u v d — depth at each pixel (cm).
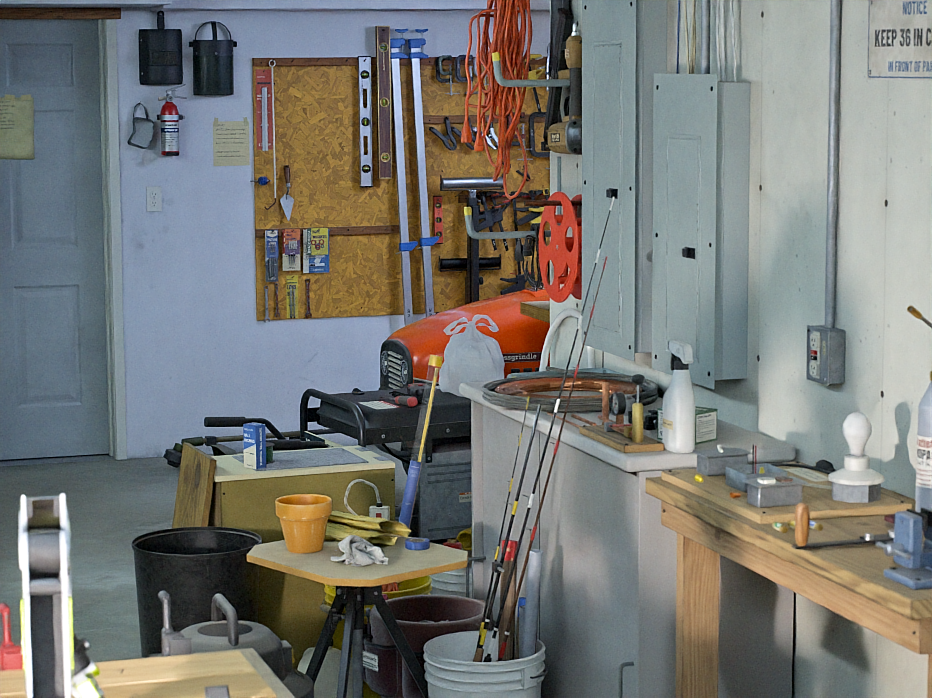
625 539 500.5
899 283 453.9
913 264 448.0
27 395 992.6
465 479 680.9
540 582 528.4
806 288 494.8
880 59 456.8
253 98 997.3
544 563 554.3
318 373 1024.2
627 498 498.2
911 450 452.2
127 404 997.6
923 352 445.7
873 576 383.5
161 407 1002.8
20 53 972.9
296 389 1021.9
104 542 825.1
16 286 984.8
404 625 559.0
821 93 483.4
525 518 532.8
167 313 998.3
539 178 1045.5
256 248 1006.4
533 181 1044.7
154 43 974.6
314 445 654.6
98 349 1000.0
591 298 597.5
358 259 1022.3
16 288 985.5
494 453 595.4
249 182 1002.7
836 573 392.3
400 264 1029.0
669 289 544.9
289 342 1018.0
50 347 993.2
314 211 1012.8
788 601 505.0
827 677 493.3
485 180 1021.8
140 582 582.0
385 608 546.4
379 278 1026.6
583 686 531.2
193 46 984.5
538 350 846.6
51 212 985.8
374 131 1017.1
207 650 480.1
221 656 368.0
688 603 477.5
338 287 1020.9
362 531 553.3
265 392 1017.3
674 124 537.8
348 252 1020.4
